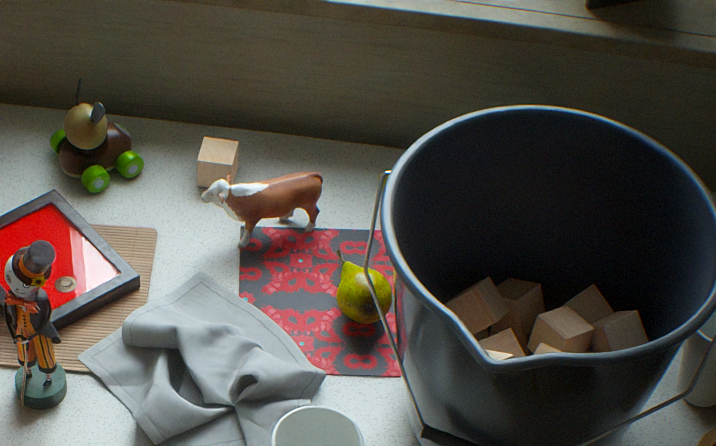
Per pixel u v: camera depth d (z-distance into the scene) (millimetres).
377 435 1493
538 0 1632
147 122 1786
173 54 1769
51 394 1508
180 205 1698
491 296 1454
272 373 1487
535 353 1389
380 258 1640
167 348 1545
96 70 1810
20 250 1380
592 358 1193
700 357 1448
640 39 1589
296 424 1383
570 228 1455
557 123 1380
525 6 1625
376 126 1796
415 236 1411
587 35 1596
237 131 1774
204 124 1846
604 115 1712
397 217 1333
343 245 1653
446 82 1723
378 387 1530
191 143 1762
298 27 1704
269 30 1715
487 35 1624
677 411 1504
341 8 1635
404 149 1752
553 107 1376
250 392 1488
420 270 1453
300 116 1807
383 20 1637
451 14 1616
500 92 1718
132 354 1557
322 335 1573
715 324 1490
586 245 1457
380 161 1738
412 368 1363
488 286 1459
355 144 1757
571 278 1490
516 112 1375
